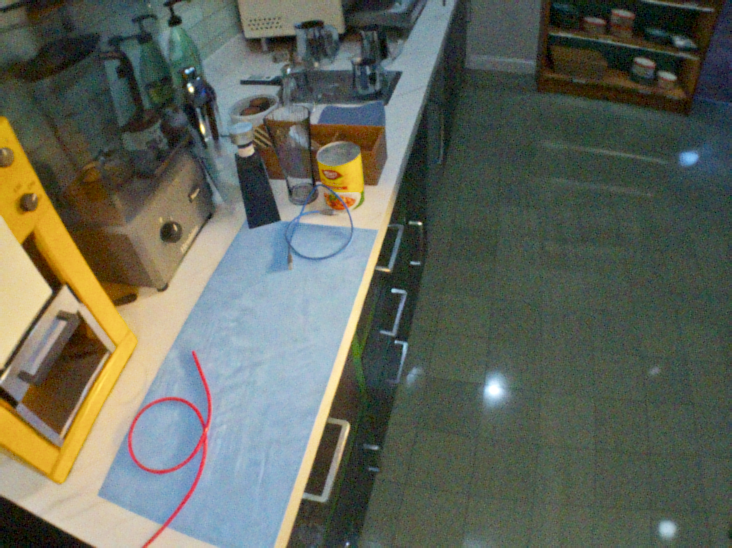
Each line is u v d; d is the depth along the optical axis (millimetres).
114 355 607
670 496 1206
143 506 489
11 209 404
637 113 2832
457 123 2809
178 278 756
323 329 658
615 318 1713
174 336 672
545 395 1529
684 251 1919
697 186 2246
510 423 1475
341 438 696
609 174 2355
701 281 1786
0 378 404
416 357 1691
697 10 2497
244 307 698
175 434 558
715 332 1598
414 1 1395
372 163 841
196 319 689
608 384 1523
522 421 1474
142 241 653
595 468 1322
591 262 1928
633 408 1443
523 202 2237
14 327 421
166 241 705
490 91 3104
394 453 1446
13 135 390
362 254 754
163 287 734
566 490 1289
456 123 2810
